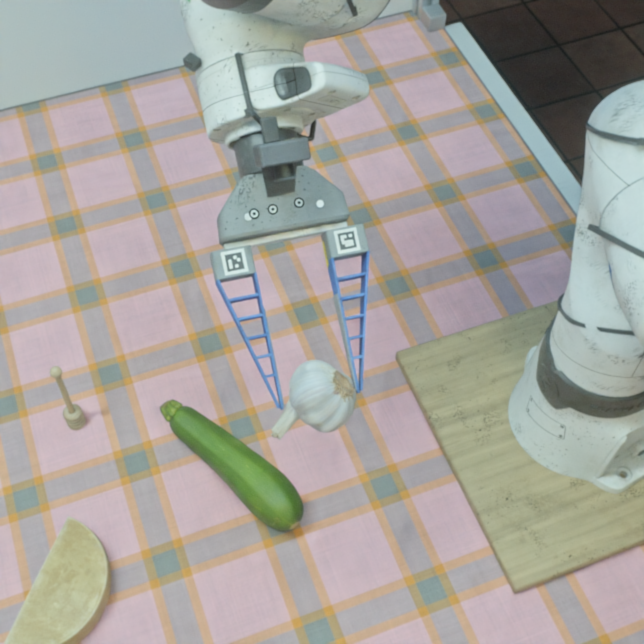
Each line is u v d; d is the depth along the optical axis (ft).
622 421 2.991
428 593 3.046
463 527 3.175
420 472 3.291
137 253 3.851
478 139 4.225
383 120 4.295
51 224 3.940
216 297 3.724
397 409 3.435
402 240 3.890
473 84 4.433
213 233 3.912
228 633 2.973
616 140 2.458
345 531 3.167
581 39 8.903
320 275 3.786
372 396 3.466
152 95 4.390
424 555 3.119
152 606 3.022
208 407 3.439
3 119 4.298
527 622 2.993
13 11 3.969
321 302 3.710
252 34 2.319
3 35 4.041
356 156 4.165
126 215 3.968
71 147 4.197
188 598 3.037
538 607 3.020
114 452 3.335
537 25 9.012
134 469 3.298
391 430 3.385
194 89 4.413
